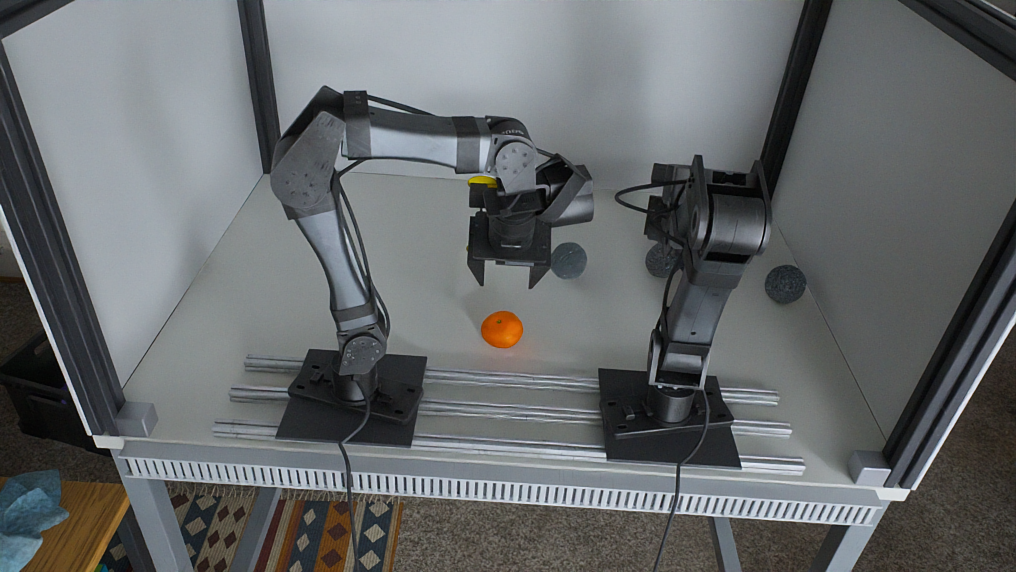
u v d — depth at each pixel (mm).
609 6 1483
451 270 1423
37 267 873
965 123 980
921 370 1043
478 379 1158
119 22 1042
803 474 1060
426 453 1052
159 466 1030
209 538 1918
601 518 2044
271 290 1339
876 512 1095
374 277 1389
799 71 1515
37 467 2074
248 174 1596
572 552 1952
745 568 1943
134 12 1081
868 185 1233
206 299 1307
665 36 1514
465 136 857
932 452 1004
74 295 909
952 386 942
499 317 1236
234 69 1477
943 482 2221
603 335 1289
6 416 2218
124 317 1111
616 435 1054
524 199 937
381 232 1518
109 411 1012
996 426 2428
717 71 1553
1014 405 2515
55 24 899
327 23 1523
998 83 918
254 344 1218
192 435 1053
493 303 1345
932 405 950
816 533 2045
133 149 1104
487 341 1232
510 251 1005
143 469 1035
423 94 1605
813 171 1462
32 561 1369
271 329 1251
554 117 1626
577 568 1914
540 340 1268
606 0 1476
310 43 1548
